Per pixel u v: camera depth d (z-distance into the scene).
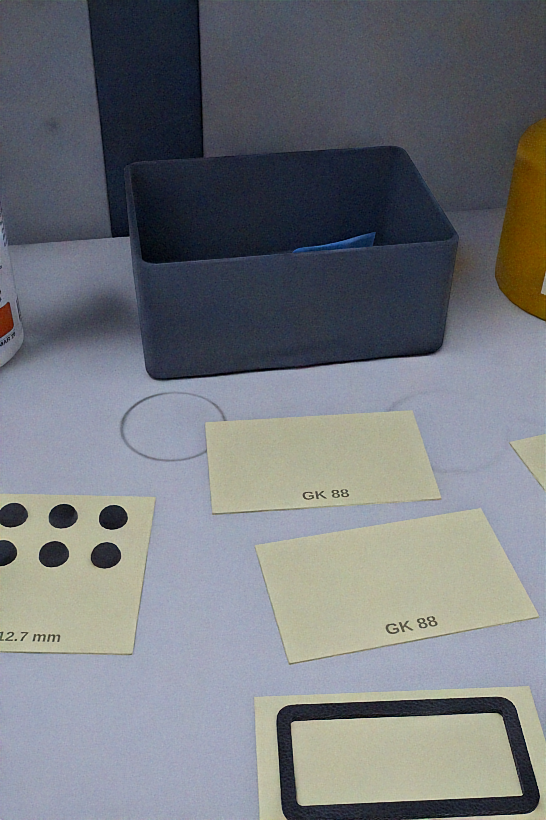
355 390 0.508
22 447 0.471
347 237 0.599
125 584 0.407
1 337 0.503
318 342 0.511
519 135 0.633
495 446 0.477
